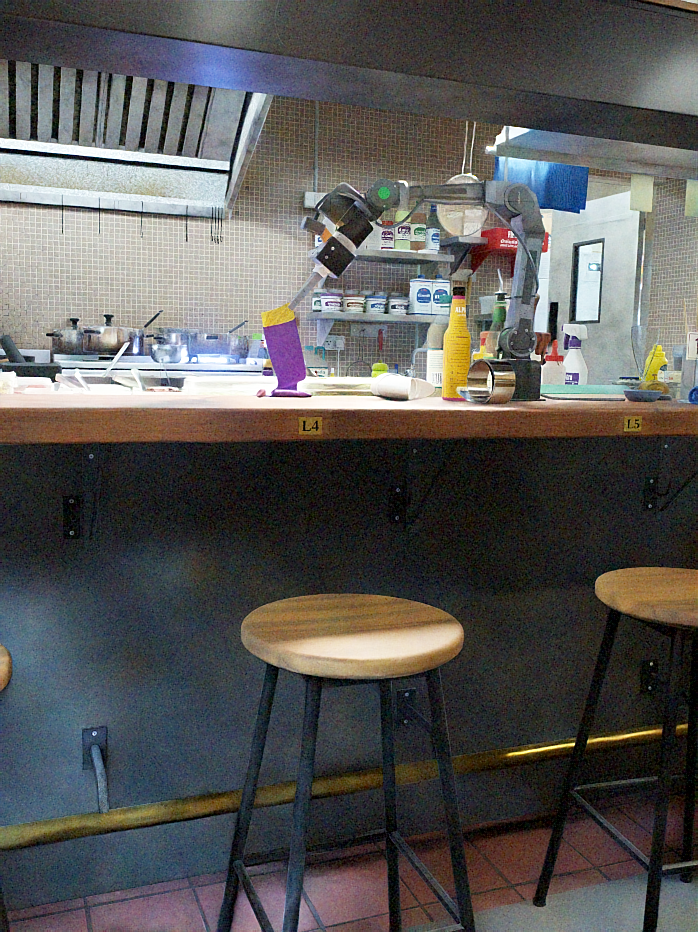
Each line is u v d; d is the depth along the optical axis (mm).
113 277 4028
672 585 1544
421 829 1946
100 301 4021
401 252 4256
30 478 1564
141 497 1638
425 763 1723
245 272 4241
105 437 1329
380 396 1757
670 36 1887
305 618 1297
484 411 1555
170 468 1650
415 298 4337
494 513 1913
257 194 4215
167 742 1714
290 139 4239
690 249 4865
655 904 1394
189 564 1686
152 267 4084
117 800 1693
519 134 2141
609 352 5463
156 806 1537
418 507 1800
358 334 4468
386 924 1638
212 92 3706
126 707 1677
